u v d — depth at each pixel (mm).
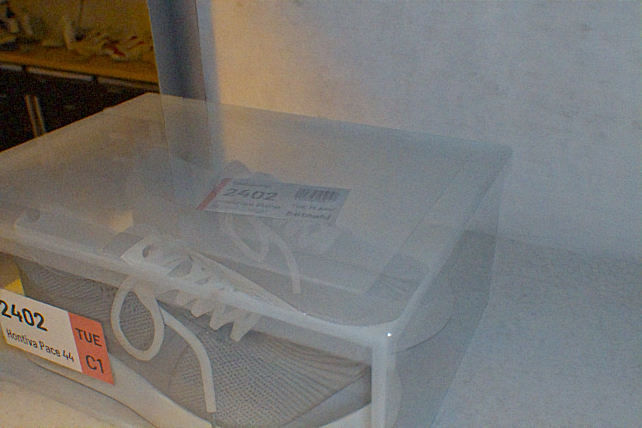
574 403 454
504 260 625
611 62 567
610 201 620
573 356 499
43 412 456
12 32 4144
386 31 648
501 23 595
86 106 3578
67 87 3581
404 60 652
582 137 606
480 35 608
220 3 721
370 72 675
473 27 608
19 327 437
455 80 637
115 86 3408
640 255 629
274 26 703
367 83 682
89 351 411
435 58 637
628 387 468
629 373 481
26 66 3657
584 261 621
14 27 4134
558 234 658
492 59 612
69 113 3664
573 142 611
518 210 666
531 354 501
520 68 604
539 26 581
